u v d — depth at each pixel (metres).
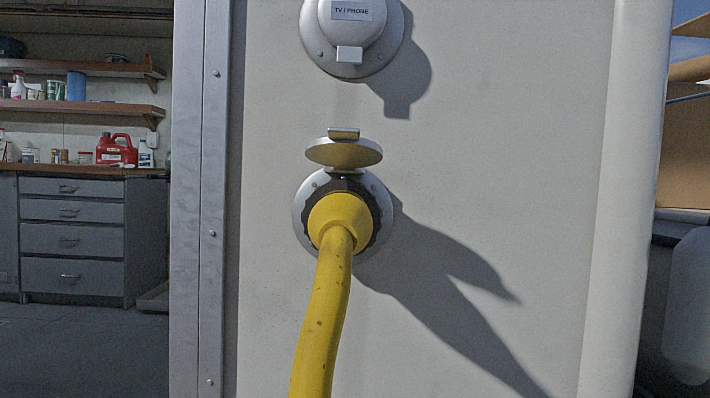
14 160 2.964
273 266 0.501
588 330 0.508
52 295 2.487
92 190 2.419
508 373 0.515
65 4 2.122
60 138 2.955
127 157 2.799
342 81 0.484
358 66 0.475
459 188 0.495
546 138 0.491
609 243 0.491
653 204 0.493
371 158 0.400
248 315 0.506
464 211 0.498
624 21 0.473
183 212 0.483
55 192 2.418
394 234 0.499
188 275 0.489
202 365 0.498
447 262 0.503
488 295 0.507
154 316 2.432
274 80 0.483
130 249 2.515
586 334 0.510
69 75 2.758
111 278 2.464
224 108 0.473
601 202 0.495
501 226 0.500
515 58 0.483
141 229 2.640
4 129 2.845
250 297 0.504
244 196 0.494
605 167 0.491
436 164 0.493
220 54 0.468
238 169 0.491
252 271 0.501
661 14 0.463
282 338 0.509
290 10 0.476
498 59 0.483
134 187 2.528
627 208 0.482
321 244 0.291
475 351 0.513
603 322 0.497
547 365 0.515
